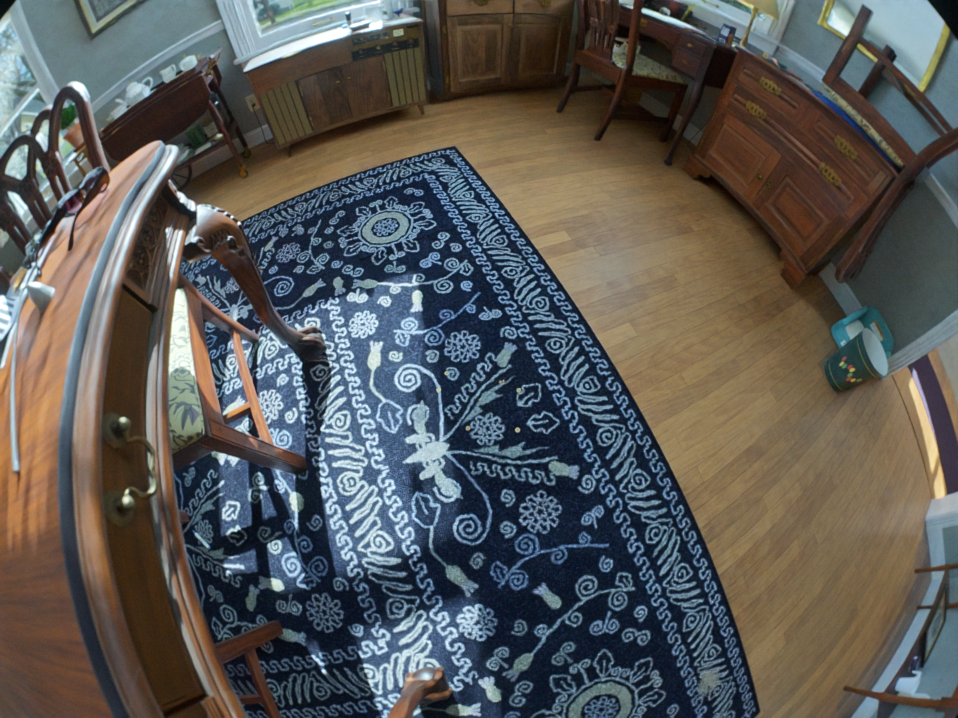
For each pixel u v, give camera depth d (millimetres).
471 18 1199
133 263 279
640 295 1096
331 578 760
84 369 169
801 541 730
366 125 1621
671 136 1616
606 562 769
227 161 1610
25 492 107
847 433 860
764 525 771
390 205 1283
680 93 1235
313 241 1217
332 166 1446
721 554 753
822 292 1142
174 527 232
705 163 1296
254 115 1476
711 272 1150
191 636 183
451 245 1180
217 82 1092
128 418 229
